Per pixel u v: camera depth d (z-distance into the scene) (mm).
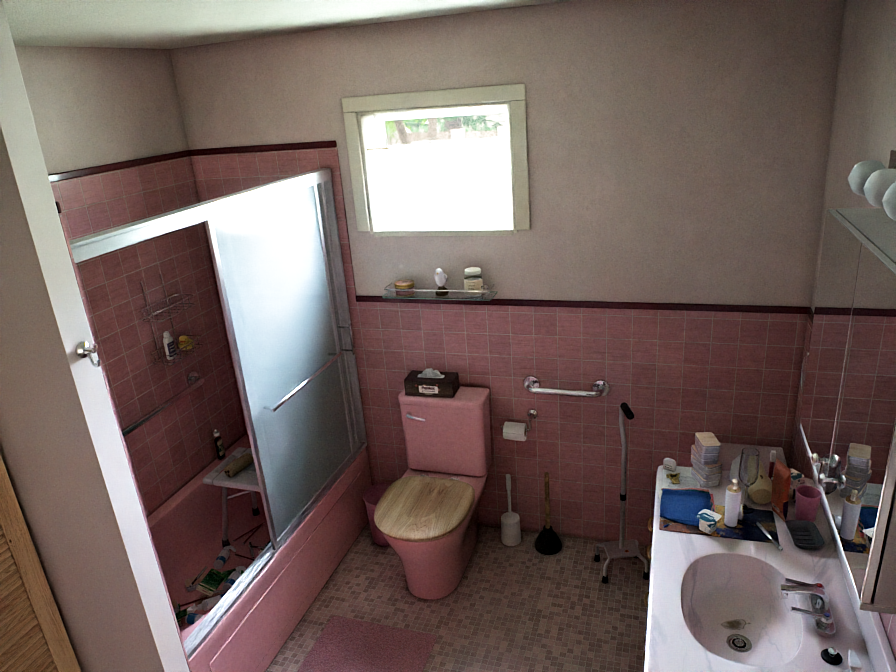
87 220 2677
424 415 3137
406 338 3239
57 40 2330
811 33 2296
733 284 2687
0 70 1472
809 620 1717
